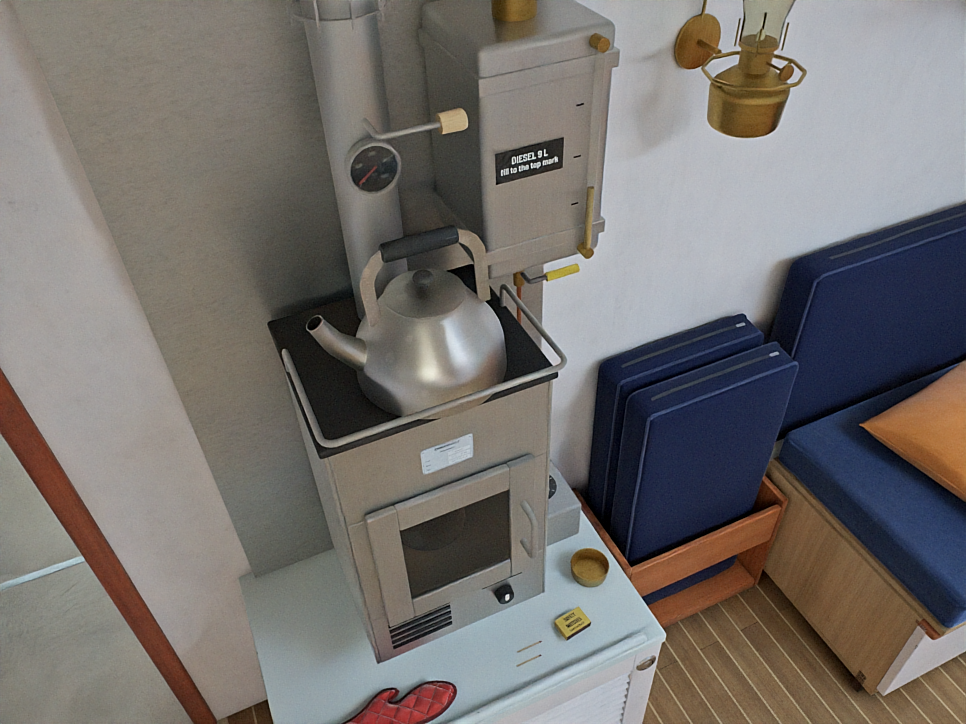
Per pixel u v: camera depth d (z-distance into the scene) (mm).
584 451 1681
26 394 1045
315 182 1010
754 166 1362
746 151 1331
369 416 911
